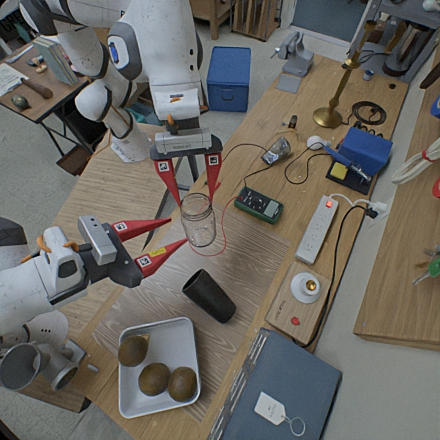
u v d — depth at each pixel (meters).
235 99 2.184
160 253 0.431
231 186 0.882
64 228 0.994
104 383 0.614
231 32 2.973
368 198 0.857
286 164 0.926
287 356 0.461
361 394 0.388
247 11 2.885
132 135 1.022
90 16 0.455
